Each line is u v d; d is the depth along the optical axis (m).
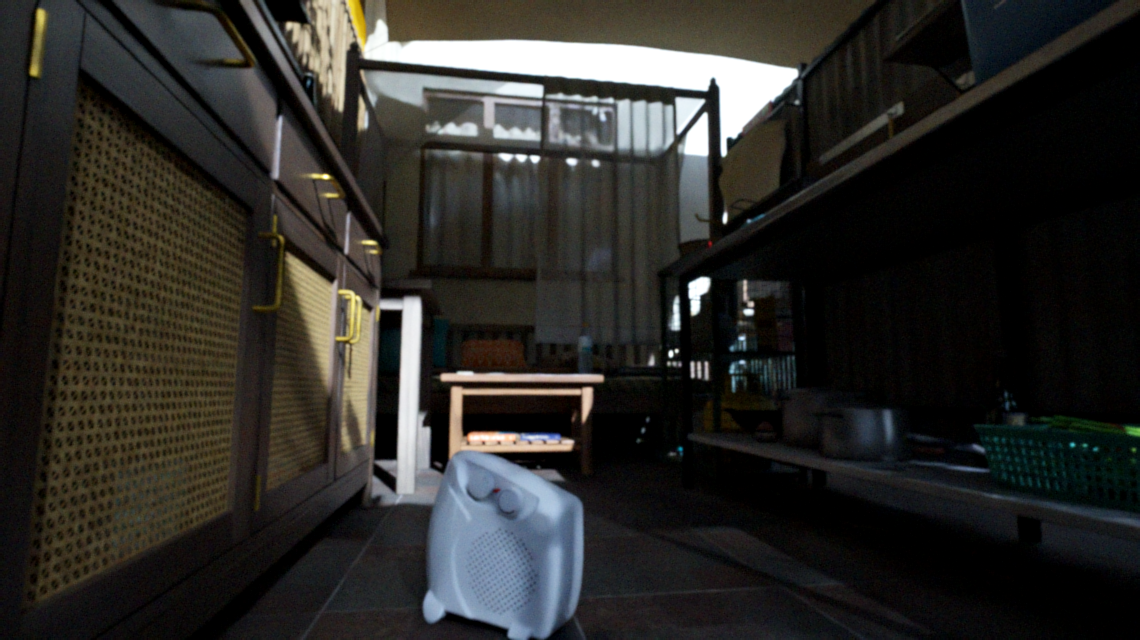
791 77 4.455
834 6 3.198
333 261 1.280
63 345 0.460
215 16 0.614
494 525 0.854
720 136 3.156
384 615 0.906
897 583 1.066
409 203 3.865
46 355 0.428
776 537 1.397
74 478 0.476
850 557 1.231
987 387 1.500
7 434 0.394
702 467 2.366
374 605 0.948
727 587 1.041
